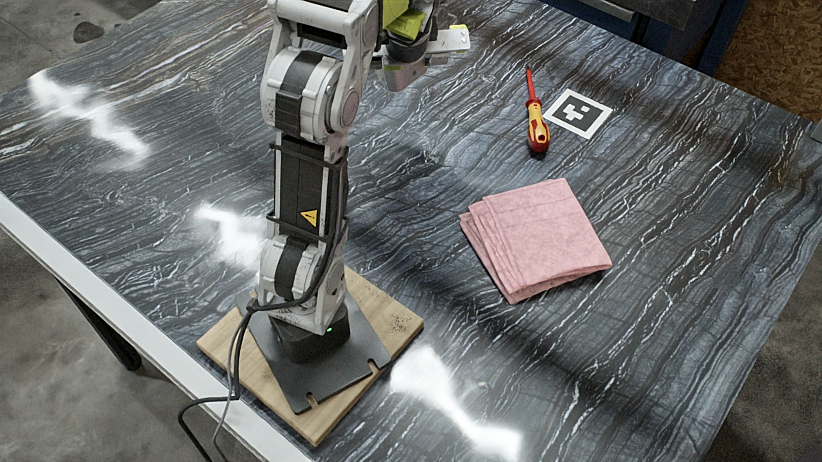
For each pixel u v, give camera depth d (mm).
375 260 910
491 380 808
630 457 754
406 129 1060
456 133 1056
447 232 940
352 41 563
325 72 573
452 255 916
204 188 983
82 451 1572
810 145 1048
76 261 908
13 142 1034
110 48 1171
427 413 782
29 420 1616
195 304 866
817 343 1761
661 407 790
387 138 1048
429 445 760
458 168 1012
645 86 1126
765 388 1684
